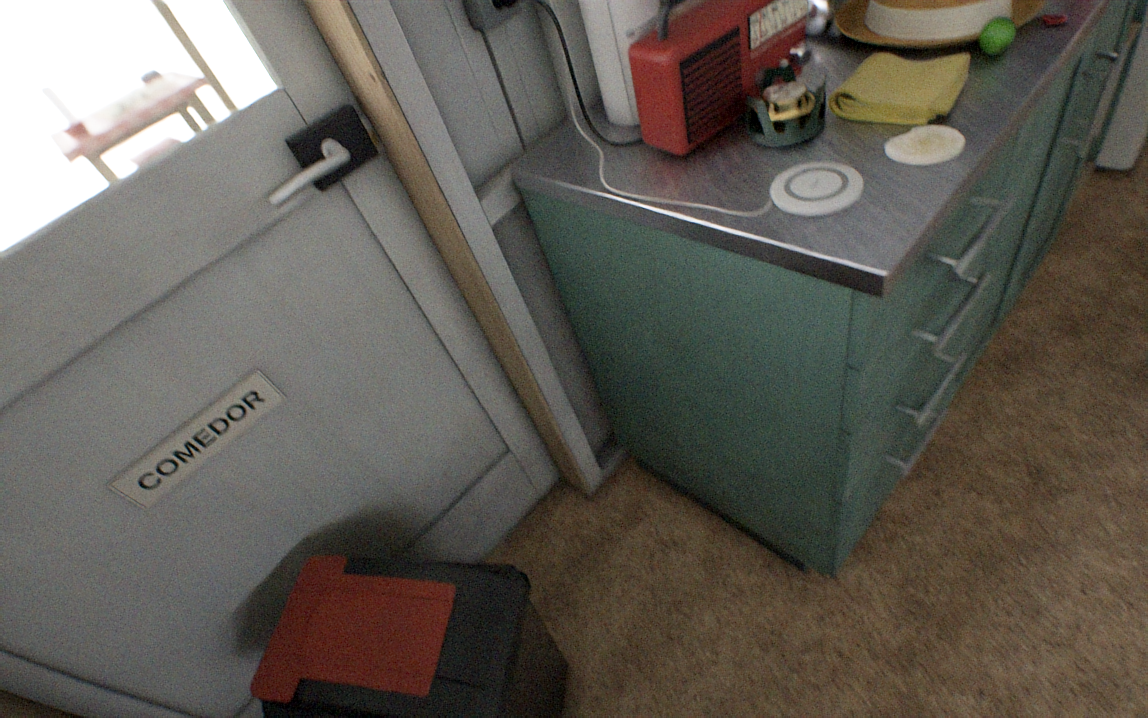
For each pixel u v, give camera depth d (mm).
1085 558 1113
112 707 929
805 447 876
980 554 1172
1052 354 1424
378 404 1085
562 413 1297
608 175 824
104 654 899
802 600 1211
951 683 1043
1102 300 1485
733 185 723
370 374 1048
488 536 1459
